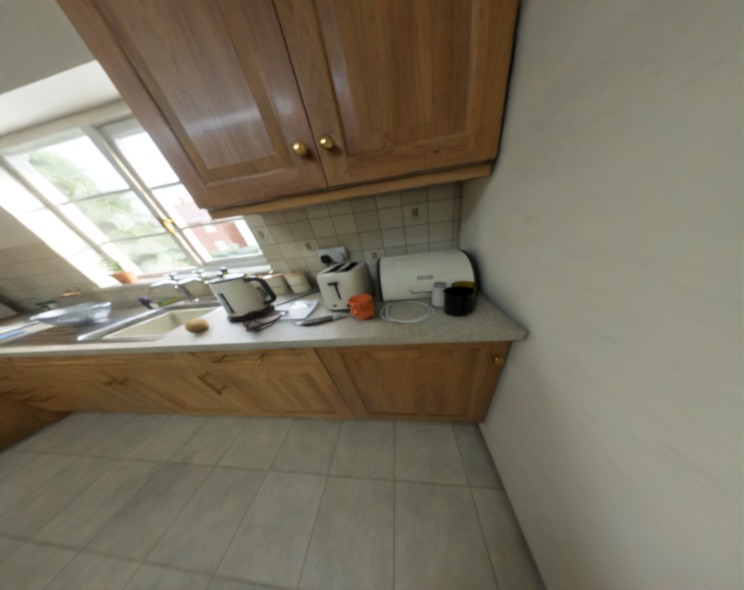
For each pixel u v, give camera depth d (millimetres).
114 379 885
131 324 942
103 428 1217
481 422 835
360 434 976
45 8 578
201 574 619
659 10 185
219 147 510
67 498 872
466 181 709
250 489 816
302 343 552
